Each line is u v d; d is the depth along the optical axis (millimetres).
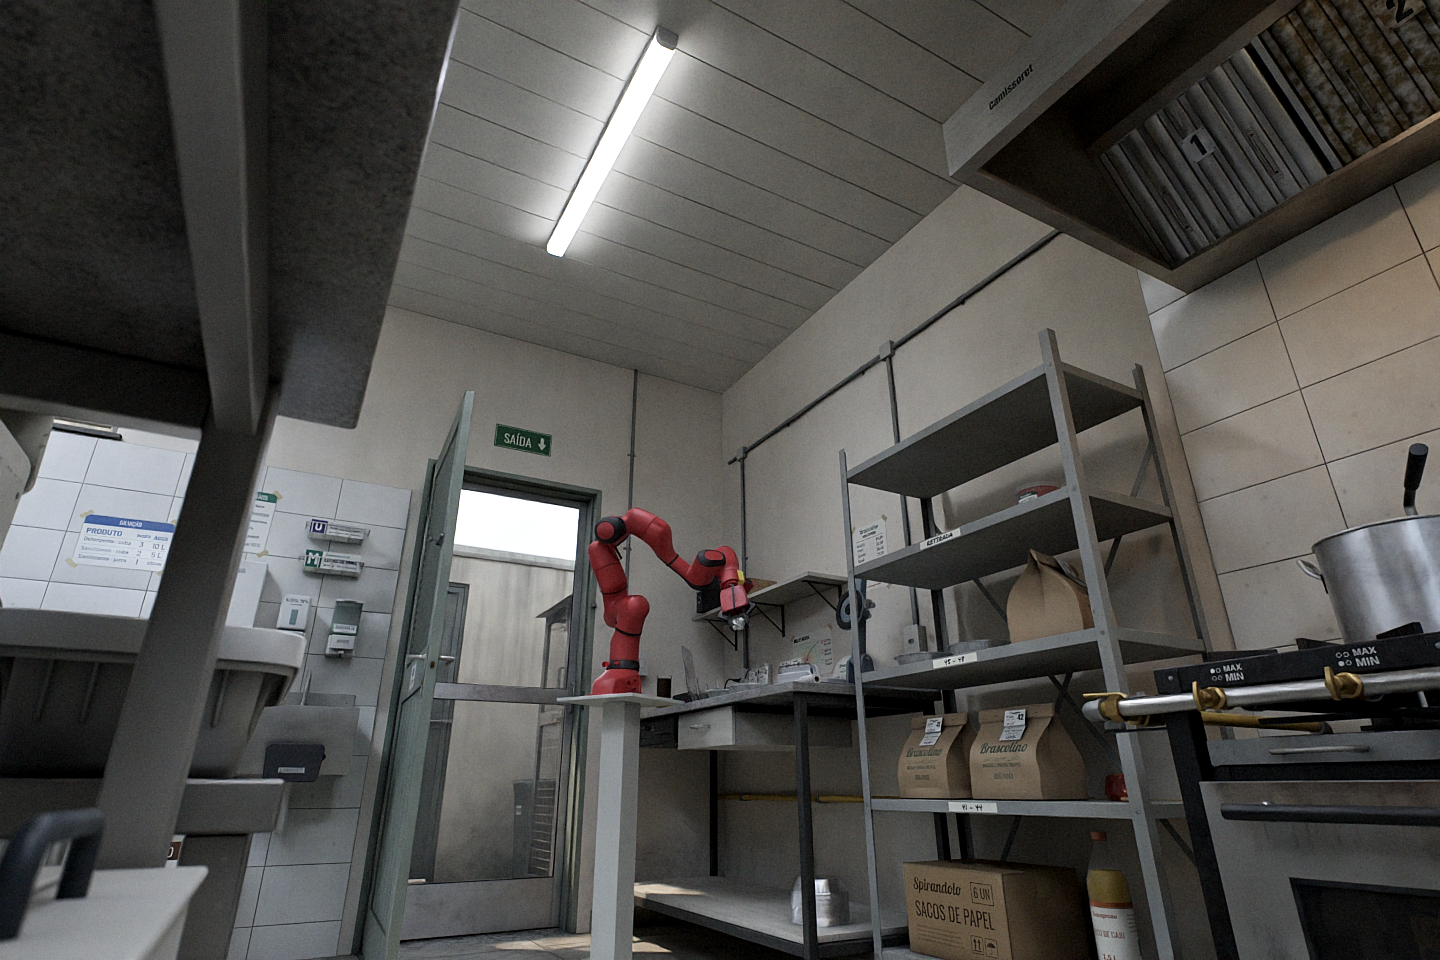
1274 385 1890
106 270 428
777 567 3780
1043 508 1897
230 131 283
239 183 307
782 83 2634
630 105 2640
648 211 3218
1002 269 2766
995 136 1615
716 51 2519
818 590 3385
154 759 442
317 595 3227
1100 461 2290
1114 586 2177
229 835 515
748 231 3335
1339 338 1783
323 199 377
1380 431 1680
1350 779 1010
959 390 2877
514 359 4081
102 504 2967
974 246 2949
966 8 2382
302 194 374
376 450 3561
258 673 625
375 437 3579
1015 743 1952
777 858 3343
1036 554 1933
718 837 3737
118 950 200
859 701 2351
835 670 3023
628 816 2625
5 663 565
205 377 530
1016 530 2060
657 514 4190
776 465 3970
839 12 2393
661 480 4278
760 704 2681
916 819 2674
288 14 287
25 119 332
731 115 2759
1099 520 1984
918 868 2098
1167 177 2012
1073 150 2080
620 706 2734
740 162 2967
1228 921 1088
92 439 3023
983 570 2440
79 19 289
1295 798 1029
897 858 2720
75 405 488
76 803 475
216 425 512
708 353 4272
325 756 2776
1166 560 2057
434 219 3260
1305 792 1021
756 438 4215
